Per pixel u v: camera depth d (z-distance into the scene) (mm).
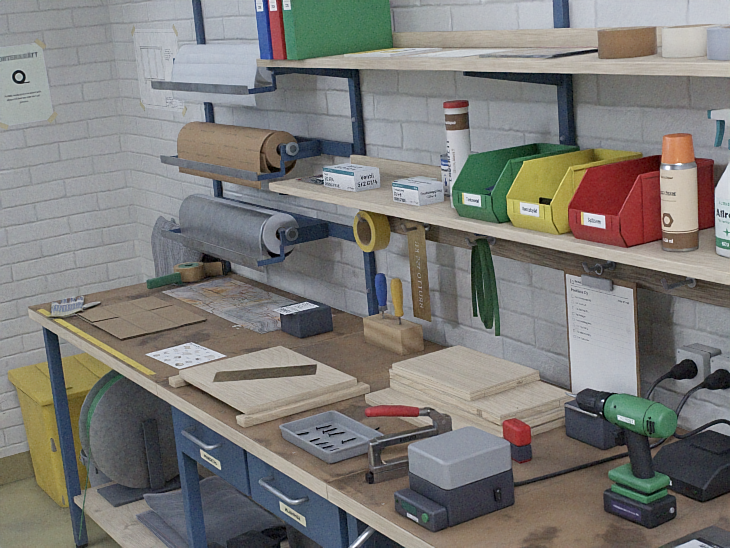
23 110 4918
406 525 2272
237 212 3862
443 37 3038
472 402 2696
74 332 3834
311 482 2560
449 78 3107
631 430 2174
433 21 3119
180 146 4139
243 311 3900
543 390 2732
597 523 2211
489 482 2277
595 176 2383
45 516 4733
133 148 5098
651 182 2271
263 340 3562
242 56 3691
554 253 2820
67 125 5020
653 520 2165
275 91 3925
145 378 3324
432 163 3245
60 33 4949
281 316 3622
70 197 5072
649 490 2161
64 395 4303
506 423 2526
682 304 2558
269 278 4225
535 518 2253
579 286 2703
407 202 2908
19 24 4860
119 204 5186
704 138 2419
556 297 2909
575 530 2192
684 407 2611
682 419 2624
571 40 2643
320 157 3756
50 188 5023
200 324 3797
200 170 4026
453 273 3260
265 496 2857
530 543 2157
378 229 3365
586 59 2277
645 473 2182
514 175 2585
